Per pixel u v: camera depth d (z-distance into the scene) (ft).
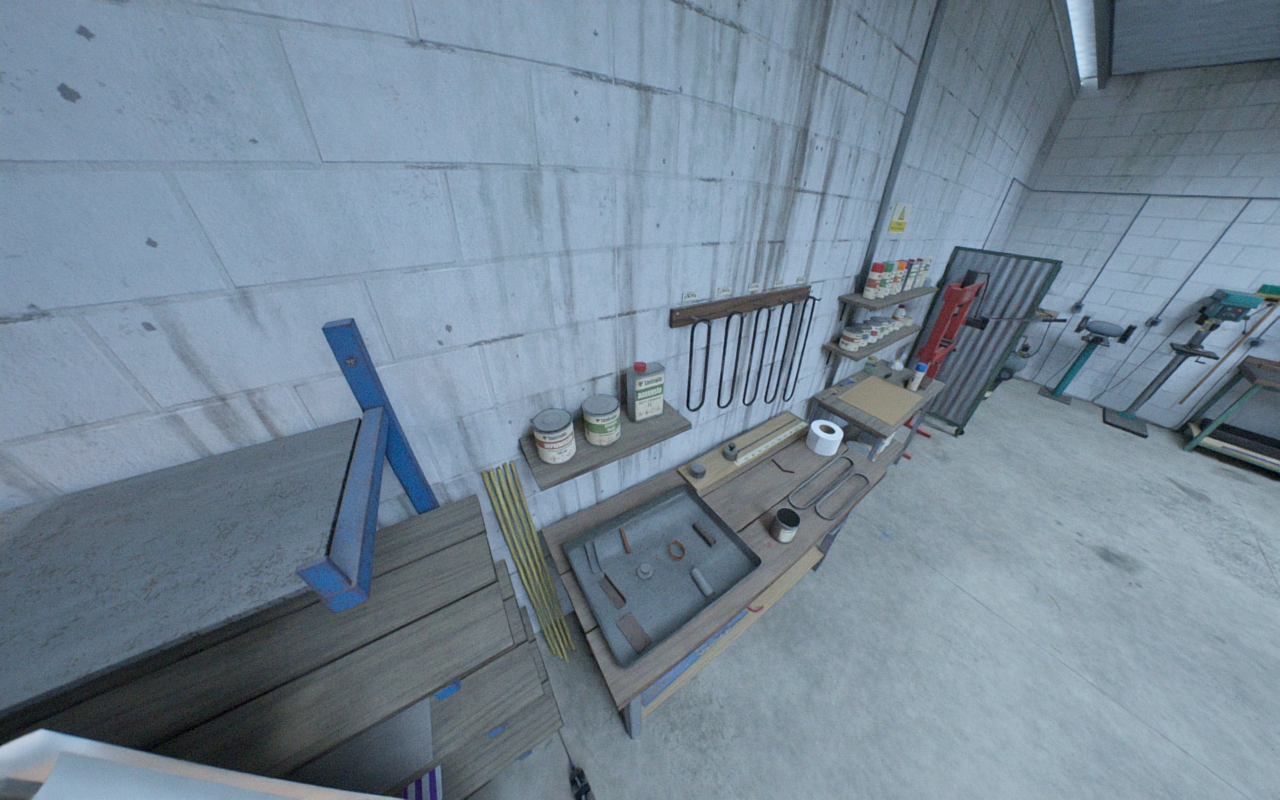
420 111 1.756
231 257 1.562
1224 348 8.820
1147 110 8.909
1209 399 9.259
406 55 1.612
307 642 1.807
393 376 2.306
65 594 1.002
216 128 1.347
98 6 1.034
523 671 2.619
